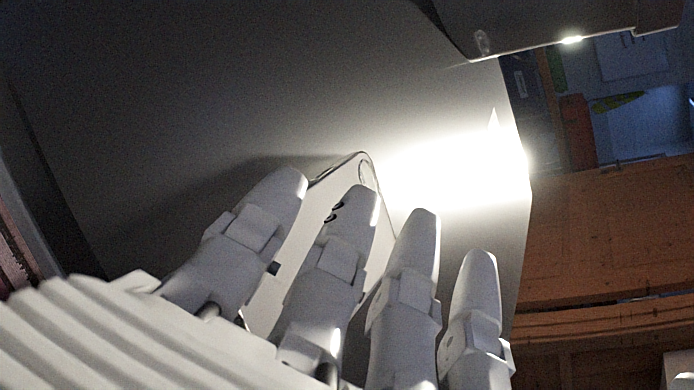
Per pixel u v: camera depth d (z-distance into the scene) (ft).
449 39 1.850
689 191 5.710
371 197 0.444
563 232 6.274
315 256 0.347
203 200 0.619
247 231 0.330
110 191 0.495
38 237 0.575
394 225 1.122
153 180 0.551
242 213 0.347
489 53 2.004
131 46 0.539
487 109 2.257
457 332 0.364
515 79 16.046
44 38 0.430
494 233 1.999
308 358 0.237
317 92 0.909
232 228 0.327
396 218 1.138
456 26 1.782
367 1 1.189
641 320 4.399
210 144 0.645
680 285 4.406
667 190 5.983
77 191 0.457
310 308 0.282
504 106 2.715
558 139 10.780
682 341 4.229
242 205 0.356
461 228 1.583
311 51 0.911
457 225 1.548
